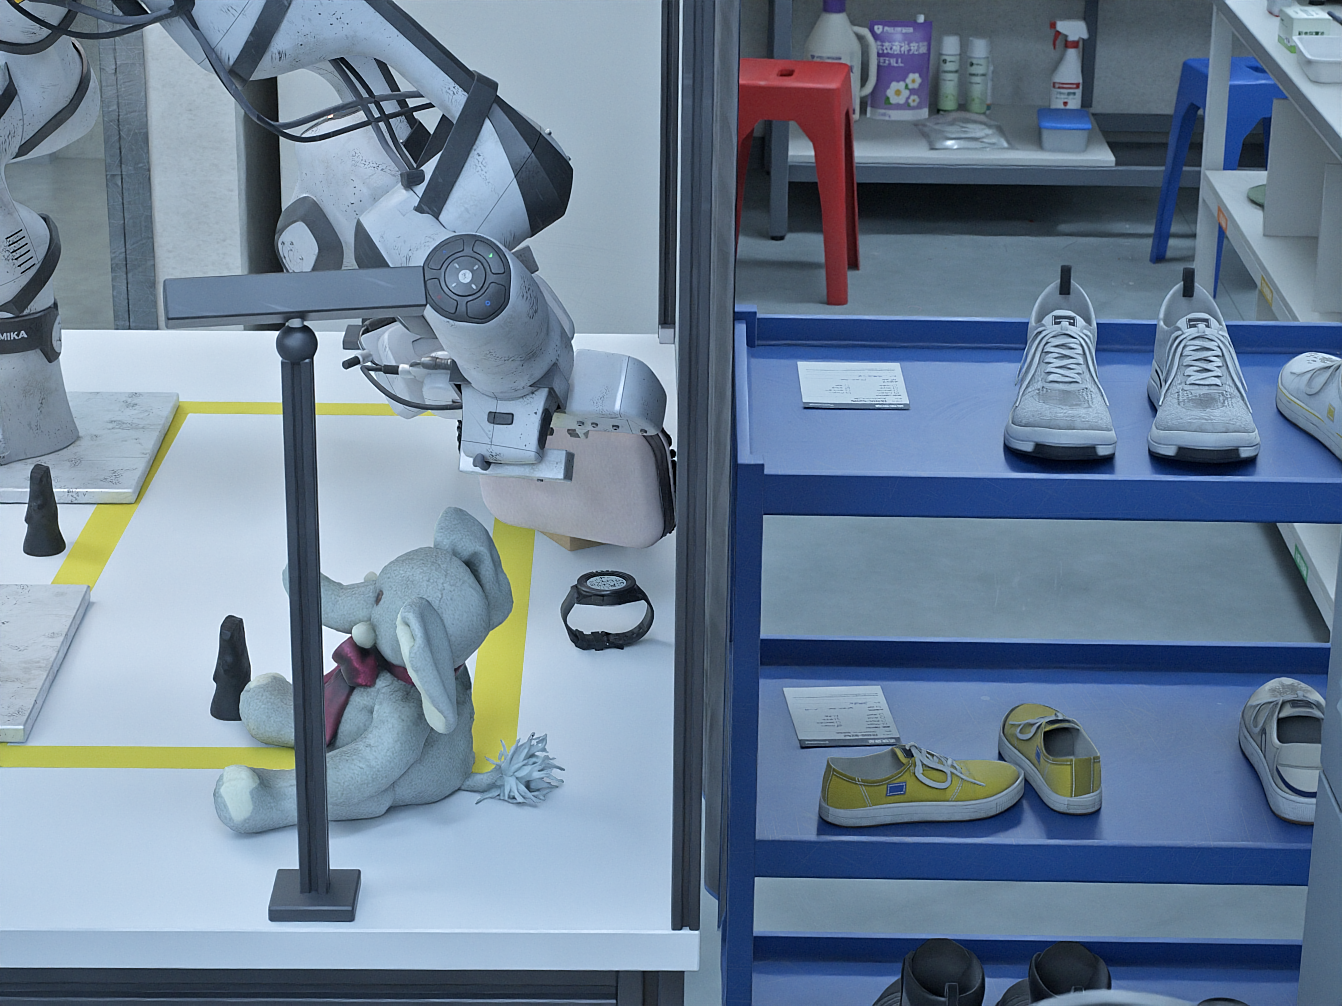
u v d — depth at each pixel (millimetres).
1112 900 3816
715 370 2000
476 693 2461
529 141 2320
